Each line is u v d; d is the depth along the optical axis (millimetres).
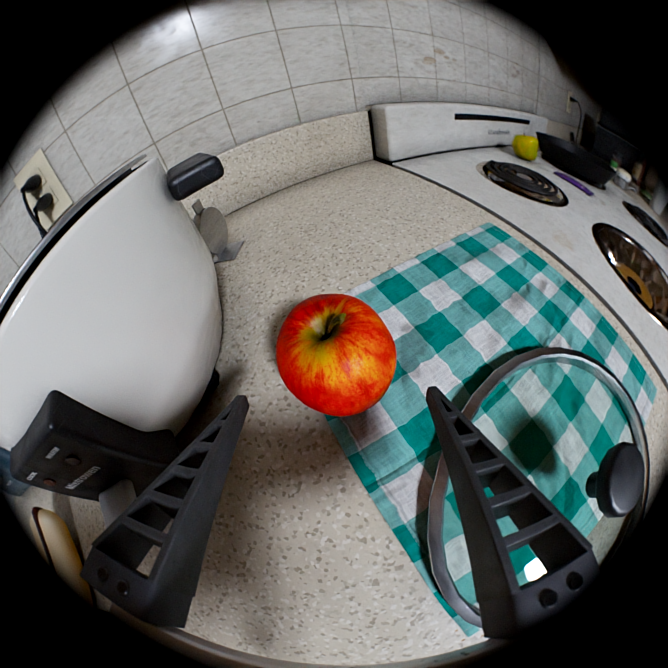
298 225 284
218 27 124
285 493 127
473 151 393
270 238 279
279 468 137
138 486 95
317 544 107
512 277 185
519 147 339
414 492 115
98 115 134
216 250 258
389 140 335
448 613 63
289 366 115
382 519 110
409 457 127
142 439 94
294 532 112
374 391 112
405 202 279
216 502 64
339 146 346
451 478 66
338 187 332
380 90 294
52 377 52
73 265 54
